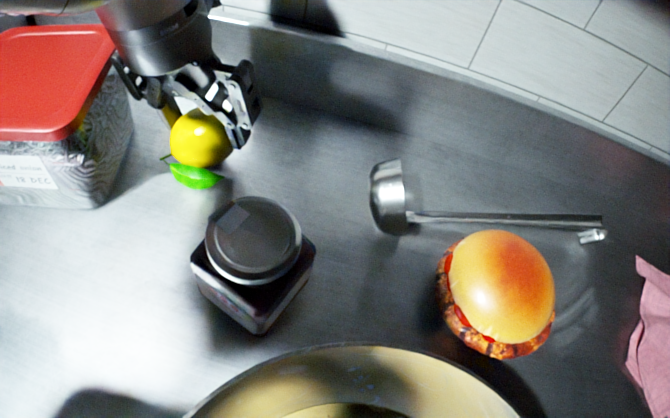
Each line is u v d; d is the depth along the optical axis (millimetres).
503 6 359
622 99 405
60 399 246
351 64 423
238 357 301
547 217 417
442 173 464
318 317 335
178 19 229
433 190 445
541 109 418
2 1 83
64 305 289
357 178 433
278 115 466
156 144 407
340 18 409
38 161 272
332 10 403
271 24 406
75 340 276
